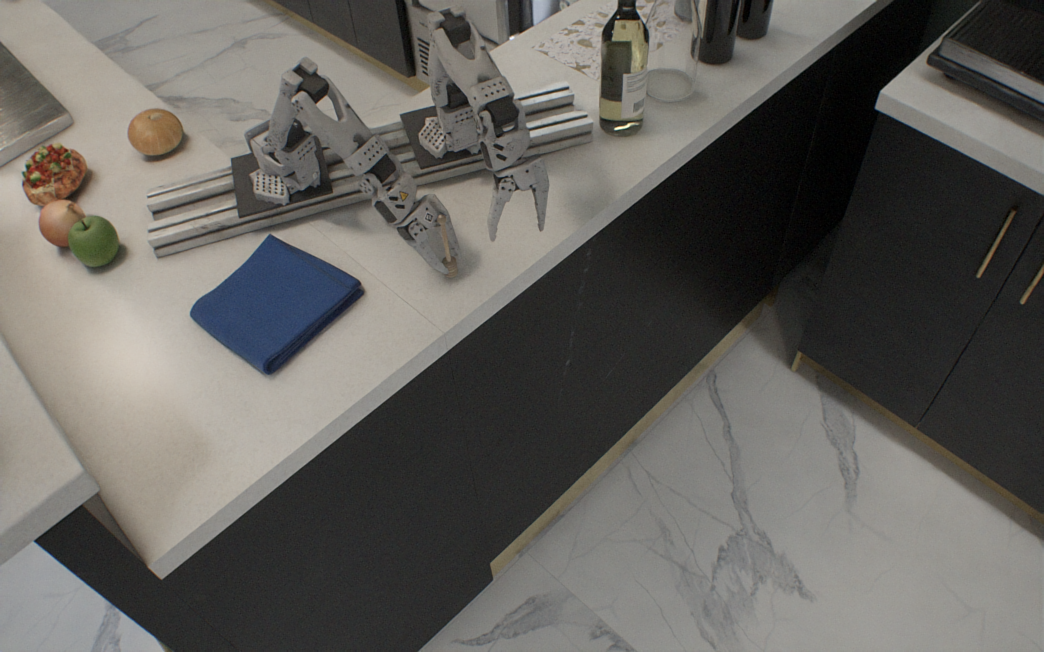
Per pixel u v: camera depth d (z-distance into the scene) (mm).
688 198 1426
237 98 2994
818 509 1859
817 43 1482
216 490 955
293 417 1016
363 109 2899
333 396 1033
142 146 1322
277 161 1167
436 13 1045
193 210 1209
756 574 1771
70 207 1186
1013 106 1349
